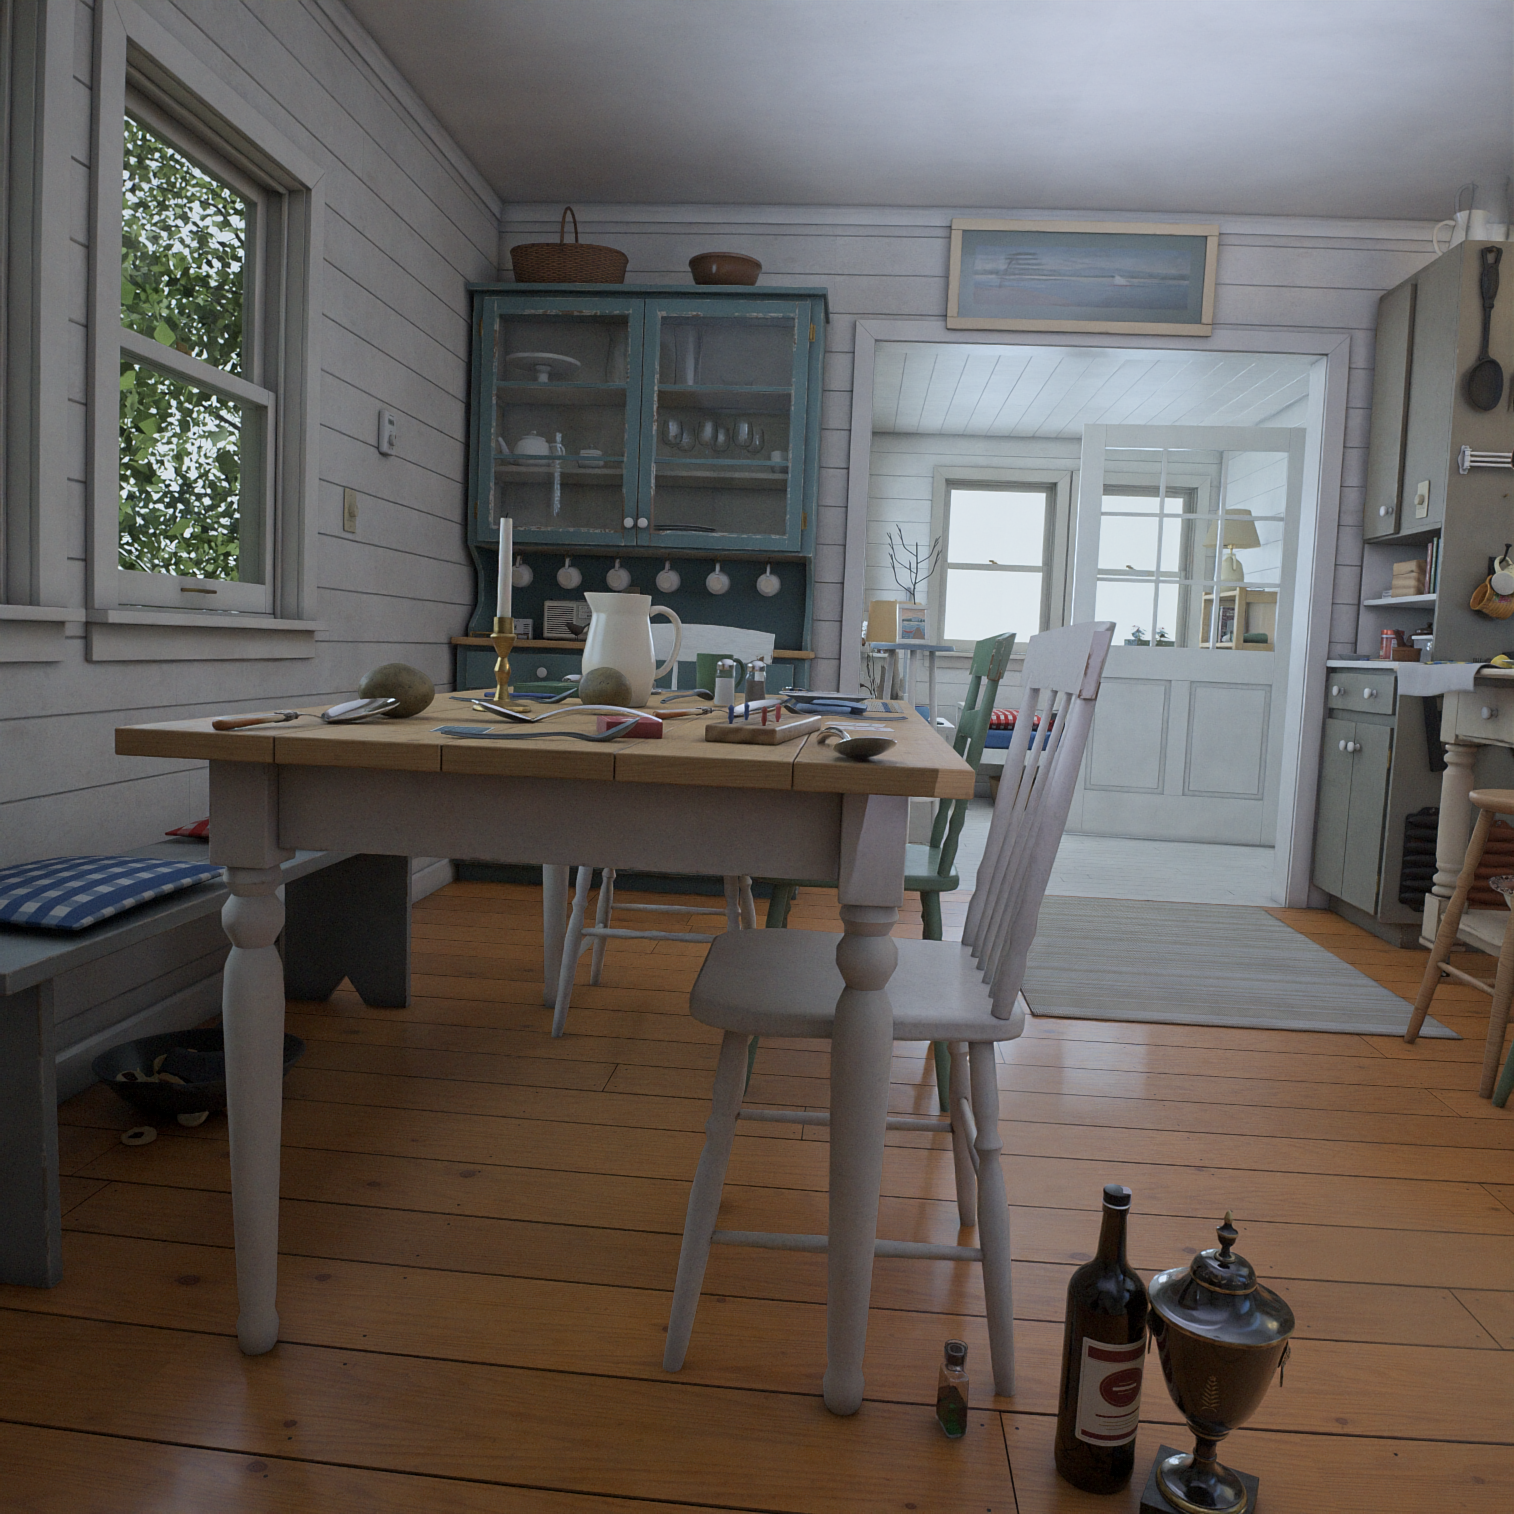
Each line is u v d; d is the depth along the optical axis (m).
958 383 5.664
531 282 3.957
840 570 4.234
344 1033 2.469
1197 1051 2.583
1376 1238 1.741
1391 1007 2.953
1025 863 1.458
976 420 6.530
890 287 4.136
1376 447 3.945
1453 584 3.500
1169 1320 1.108
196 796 2.452
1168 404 5.886
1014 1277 1.603
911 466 7.016
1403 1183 1.936
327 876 2.647
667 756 1.148
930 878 2.188
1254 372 5.156
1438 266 3.575
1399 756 3.556
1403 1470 1.222
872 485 7.044
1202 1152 2.041
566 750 1.156
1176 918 3.915
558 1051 2.423
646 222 4.185
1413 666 3.165
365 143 3.085
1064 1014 2.802
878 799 1.214
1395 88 3.049
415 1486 1.149
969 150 3.600
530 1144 1.968
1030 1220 1.770
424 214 3.523
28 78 1.839
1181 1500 1.128
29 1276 1.455
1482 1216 1.821
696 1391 1.325
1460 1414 1.318
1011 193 3.924
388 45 3.074
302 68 2.718
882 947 1.237
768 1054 2.461
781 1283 1.566
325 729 1.274
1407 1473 1.217
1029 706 1.650
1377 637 4.079
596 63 3.143
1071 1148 2.041
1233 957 3.414
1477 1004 3.024
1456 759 3.205
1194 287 4.018
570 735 1.260
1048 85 3.156
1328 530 4.064
